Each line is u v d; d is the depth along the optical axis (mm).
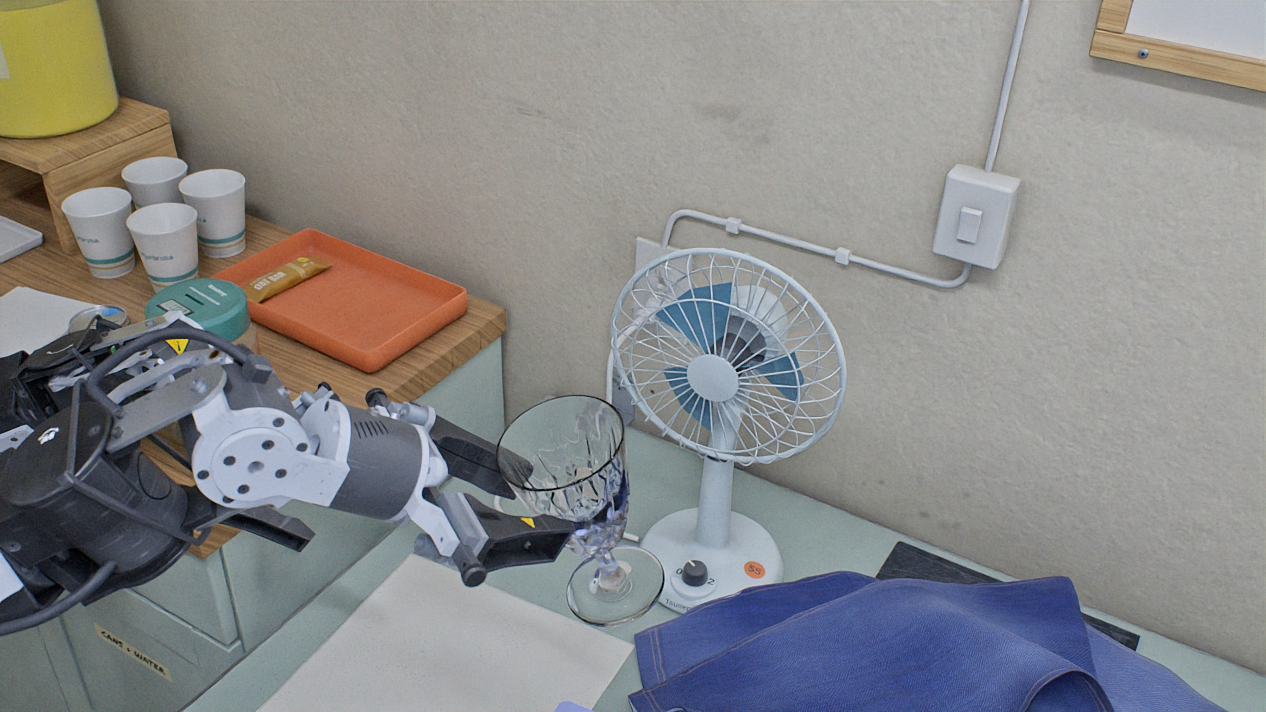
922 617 1095
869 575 1190
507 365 1476
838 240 1134
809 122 1090
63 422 583
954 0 966
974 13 962
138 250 1381
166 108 1596
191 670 1268
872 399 1203
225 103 1525
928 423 1180
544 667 1077
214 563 1119
